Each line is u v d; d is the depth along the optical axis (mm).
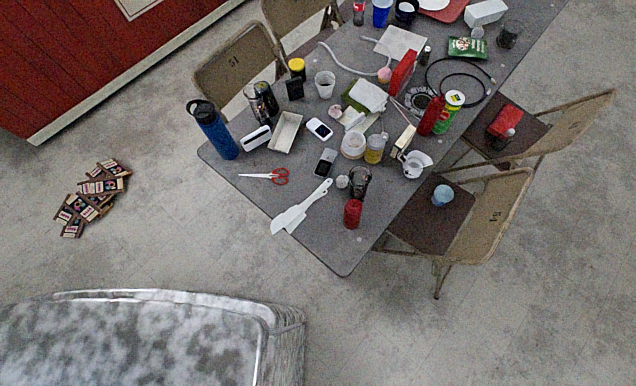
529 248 1745
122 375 657
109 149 1992
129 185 1892
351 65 1307
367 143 1024
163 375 657
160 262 1709
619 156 1982
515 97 2168
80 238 1761
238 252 1732
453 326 1585
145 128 2057
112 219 1806
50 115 1916
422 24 1406
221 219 1808
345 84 1267
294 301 1630
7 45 1568
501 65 1308
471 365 1516
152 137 2029
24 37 1600
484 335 1568
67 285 1659
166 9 2074
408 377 1495
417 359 1525
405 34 1375
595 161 1968
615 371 1507
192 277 1677
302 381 1487
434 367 1512
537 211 1833
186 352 675
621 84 2217
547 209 1838
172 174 1923
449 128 1183
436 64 1311
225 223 1798
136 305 713
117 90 2176
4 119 1746
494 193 1165
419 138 1165
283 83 1268
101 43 1894
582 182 1909
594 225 1800
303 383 1484
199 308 710
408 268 1700
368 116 1204
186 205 1842
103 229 1782
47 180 1904
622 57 2319
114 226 1789
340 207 1055
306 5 1577
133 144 2008
